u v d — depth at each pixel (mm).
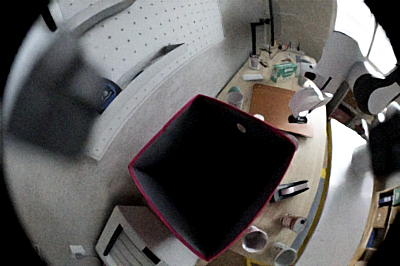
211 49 485
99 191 282
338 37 70
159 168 337
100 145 241
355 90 93
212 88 652
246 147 362
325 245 150
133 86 187
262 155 320
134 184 433
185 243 141
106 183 306
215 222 336
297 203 319
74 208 180
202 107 348
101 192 290
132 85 184
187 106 300
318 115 464
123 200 396
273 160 284
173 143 331
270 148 264
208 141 494
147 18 180
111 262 178
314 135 425
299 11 487
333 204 235
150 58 263
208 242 183
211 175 455
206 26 351
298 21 612
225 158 475
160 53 278
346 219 158
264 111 526
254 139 292
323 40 576
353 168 252
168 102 436
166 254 225
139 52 229
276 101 539
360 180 200
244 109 591
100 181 282
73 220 164
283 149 222
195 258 266
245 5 479
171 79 396
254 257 253
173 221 187
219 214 371
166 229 378
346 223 147
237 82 712
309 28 590
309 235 229
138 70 253
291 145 191
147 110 370
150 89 319
